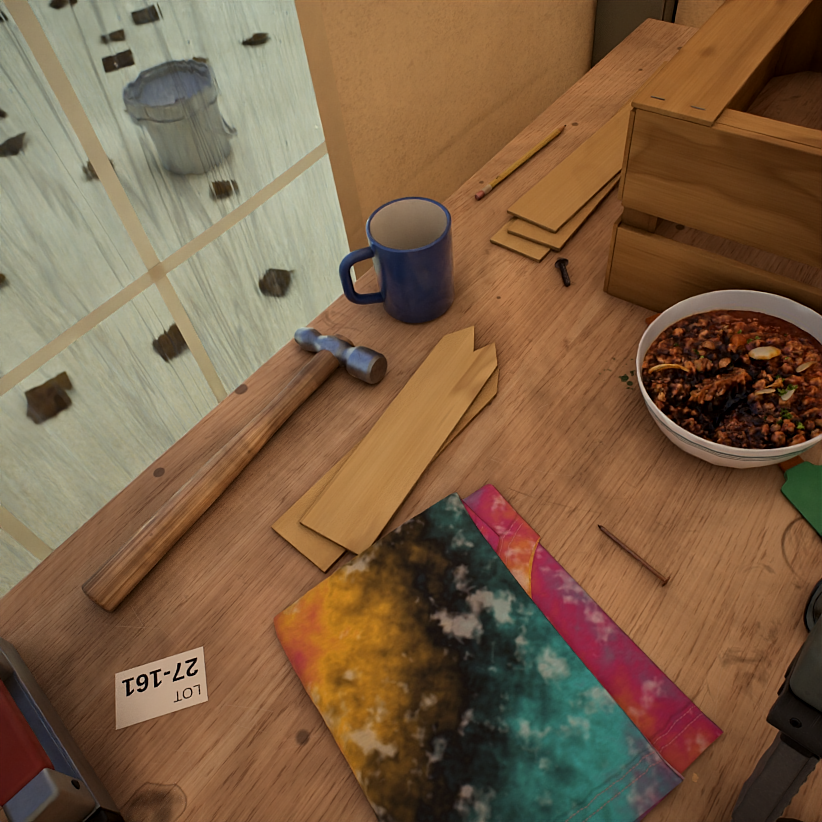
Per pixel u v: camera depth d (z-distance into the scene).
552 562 0.527
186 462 0.622
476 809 0.428
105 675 0.512
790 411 0.531
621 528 0.541
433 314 0.689
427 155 0.964
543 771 0.437
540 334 0.673
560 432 0.601
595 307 0.687
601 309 0.685
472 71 0.964
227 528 0.576
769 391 0.528
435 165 0.990
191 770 0.466
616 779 0.434
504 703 0.464
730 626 0.488
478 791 0.434
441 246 0.633
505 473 0.582
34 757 0.406
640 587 0.512
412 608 0.510
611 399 0.617
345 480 0.583
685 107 0.529
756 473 0.559
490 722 0.458
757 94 0.872
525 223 0.762
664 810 0.426
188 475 0.613
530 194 0.785
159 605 0.541
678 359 0.572
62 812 0.405
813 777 0.429
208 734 0.479
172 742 0.479
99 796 0.443
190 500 0.569
